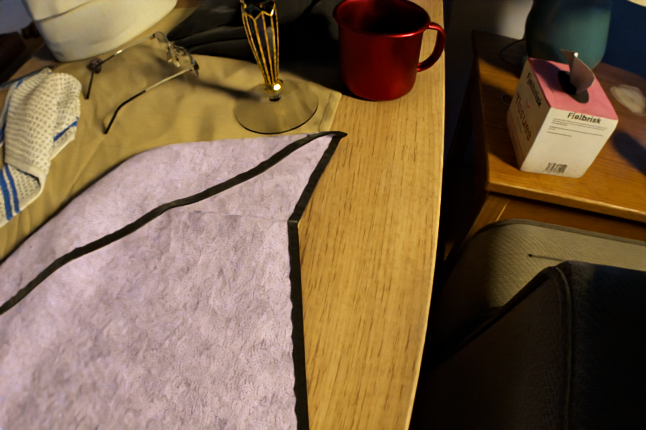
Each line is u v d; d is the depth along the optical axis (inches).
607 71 24.49
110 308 9.39
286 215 10.90
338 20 11.59
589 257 14.60
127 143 13.40
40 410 7.51
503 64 24.64
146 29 19.07
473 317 16.13
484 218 22.27
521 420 6.90
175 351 8.68
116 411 7.69
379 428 7.49
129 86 15.81
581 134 15.50
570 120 15.01
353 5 12.87
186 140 13.19
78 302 9.45
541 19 18.92
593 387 5.71
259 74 15.20
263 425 7.60
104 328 9.04
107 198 10.76
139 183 11.38
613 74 24.26
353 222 10.77
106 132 13.77
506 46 25.60
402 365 8.34
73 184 12.44
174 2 20.08
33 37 66.60
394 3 12.85
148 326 9.09
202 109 14.15
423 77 14.52
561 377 6.24
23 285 9.27
